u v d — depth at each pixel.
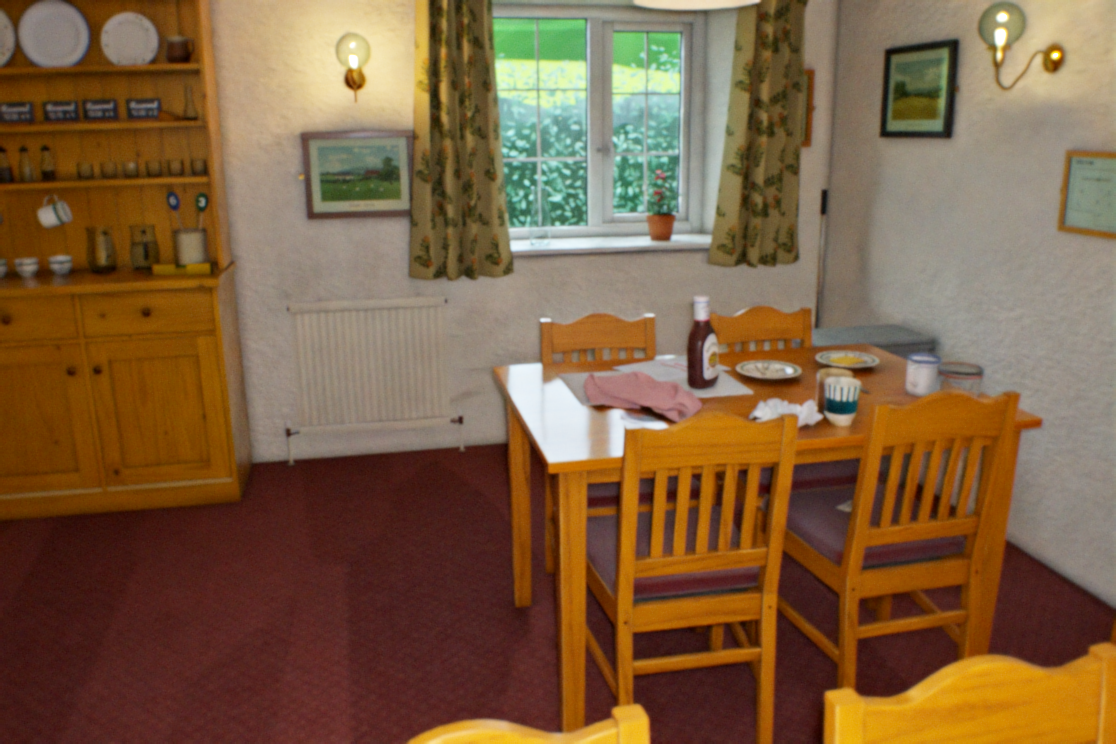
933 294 3.433
